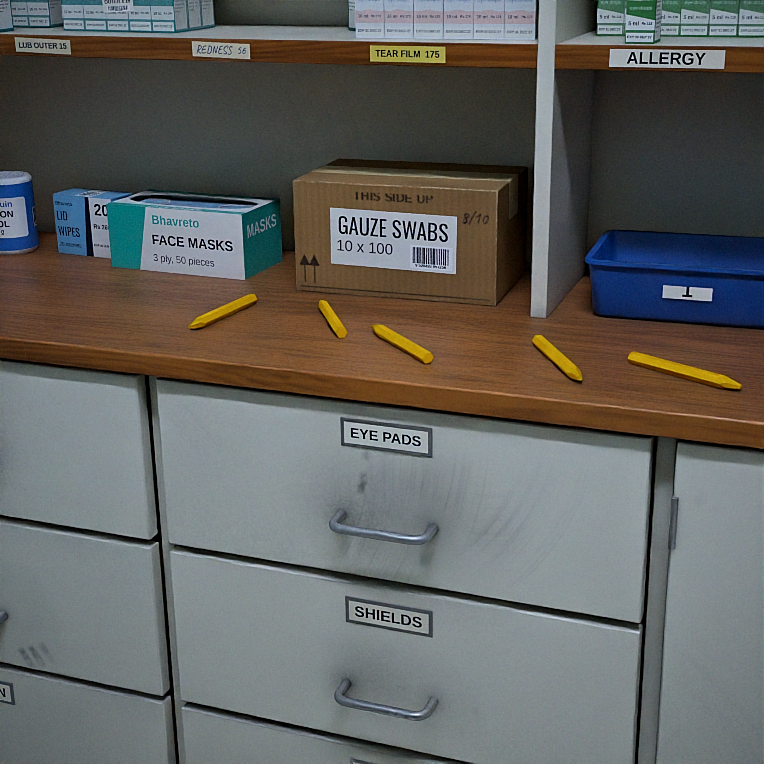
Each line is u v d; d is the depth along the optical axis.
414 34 1.360
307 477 1.272
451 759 1.336
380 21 1.368
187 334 1.337
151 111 1.686
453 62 1.315
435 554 1.248
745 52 1.212
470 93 1.524
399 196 1.411
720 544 1.138
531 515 1.196
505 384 1.176
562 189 1.375
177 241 1.561
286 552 1.311
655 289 1.336
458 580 1.248
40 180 1.783
